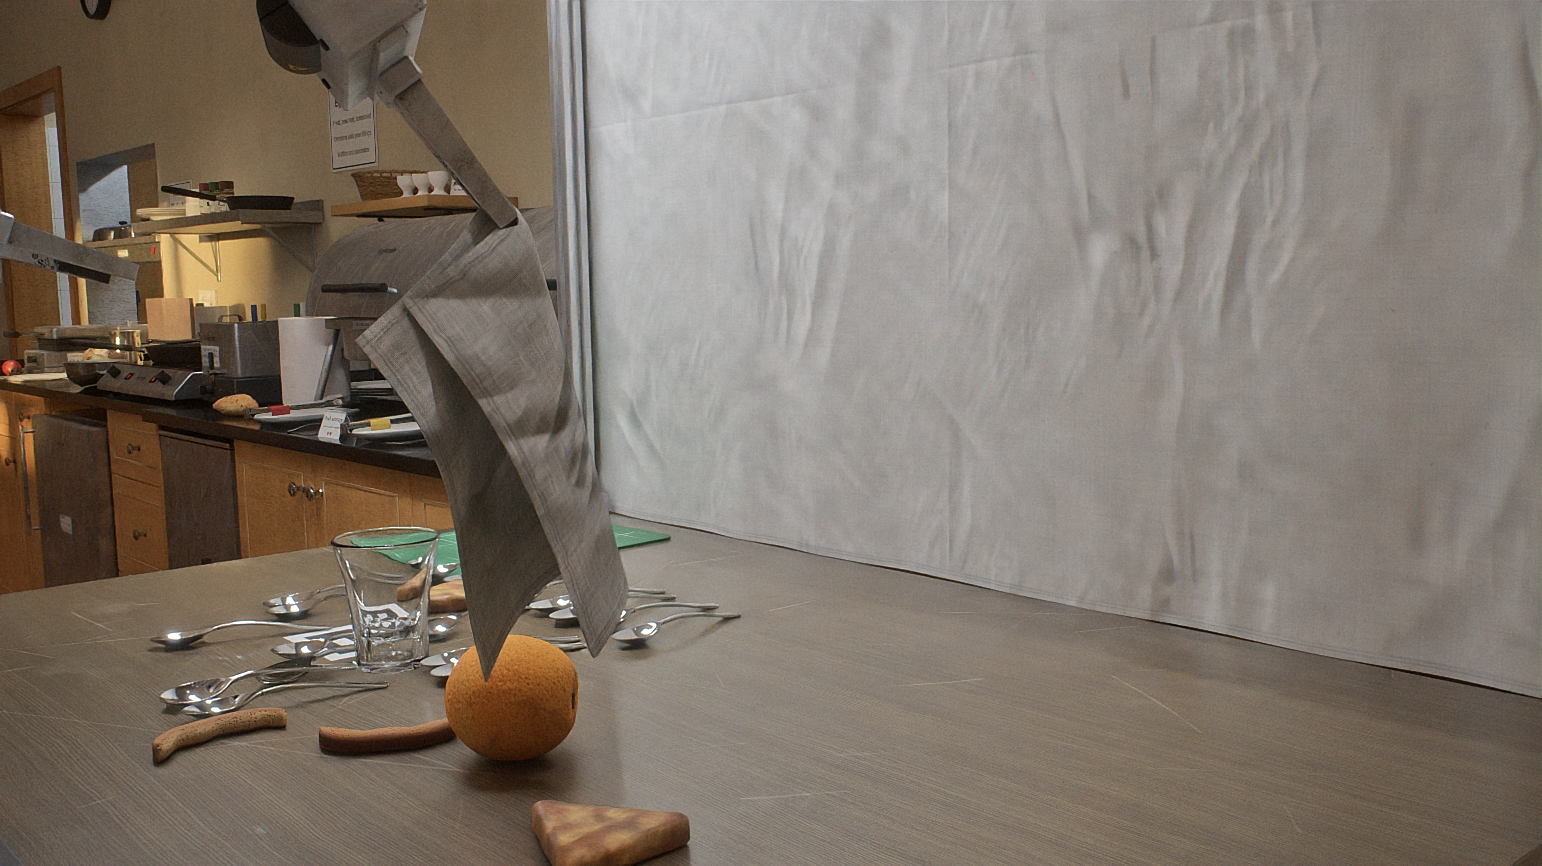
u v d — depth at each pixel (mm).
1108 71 1107
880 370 1336
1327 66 972
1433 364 942
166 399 3590
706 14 1478
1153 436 1110
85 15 5655
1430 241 935
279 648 1003
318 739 865
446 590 1217
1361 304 970
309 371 3039
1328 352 991
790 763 807
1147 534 1122
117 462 3730
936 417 1287
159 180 5187
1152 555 1121
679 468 1594
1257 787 757
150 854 693
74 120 5894
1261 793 748
